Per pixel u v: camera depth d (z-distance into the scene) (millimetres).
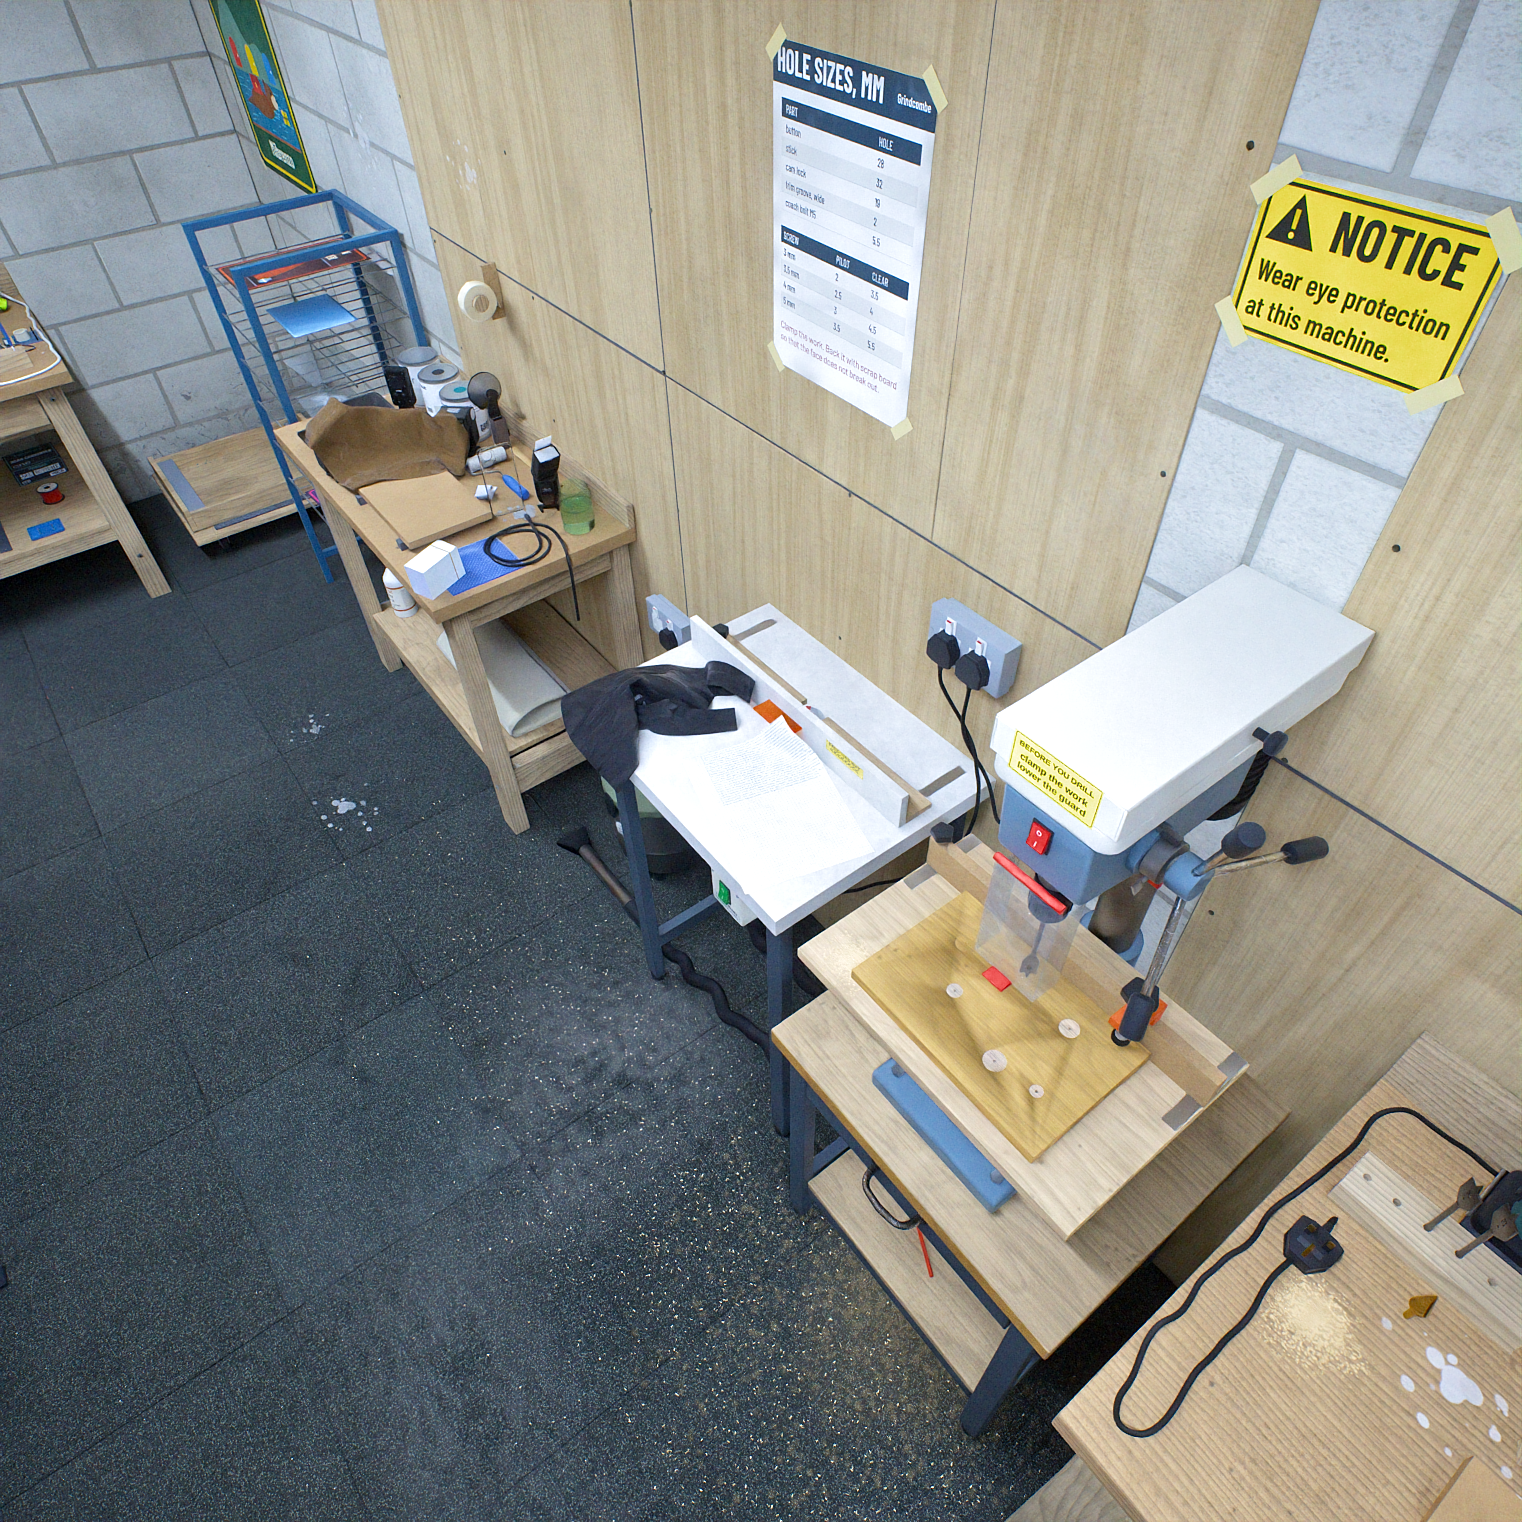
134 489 3922
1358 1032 1248
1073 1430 986
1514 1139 1112
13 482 3487
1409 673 987
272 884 2618
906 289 1291
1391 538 942
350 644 3298
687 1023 2306
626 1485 1703
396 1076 2234
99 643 3336
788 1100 1995
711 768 1650
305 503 3696
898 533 1534
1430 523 908
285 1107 2190
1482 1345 1027
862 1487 1692
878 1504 1675
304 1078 2237
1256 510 1041
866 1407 1772
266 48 2834
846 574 1697
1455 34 742
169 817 2790
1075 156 1023
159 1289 1939
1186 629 1000
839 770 1619
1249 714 913
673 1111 2161
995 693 1456
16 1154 2132
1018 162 1079
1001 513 1337
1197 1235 1752
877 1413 1765
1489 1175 1144
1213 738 894
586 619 2853
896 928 1317
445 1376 1823
